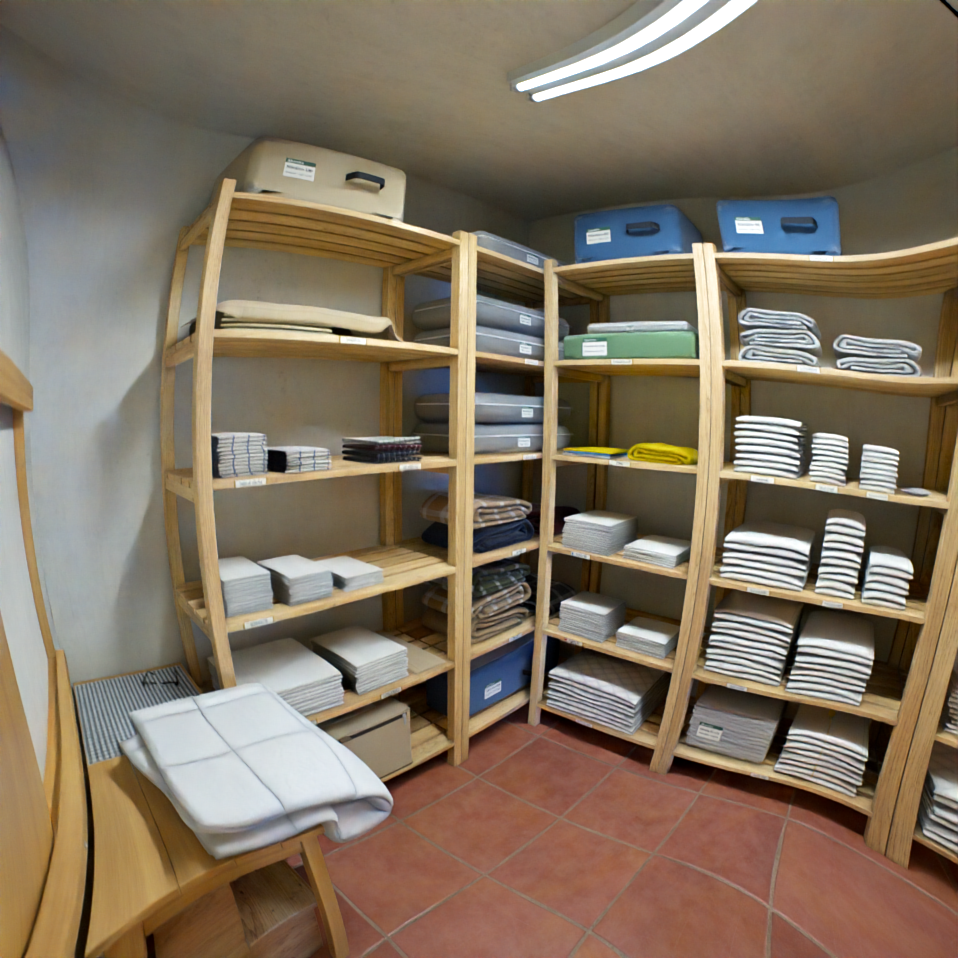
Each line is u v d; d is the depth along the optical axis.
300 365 1.800
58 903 0.359
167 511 1.445
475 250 1.736
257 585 1.358
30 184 0.986
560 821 1.612
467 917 1.126
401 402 2.094
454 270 1.712
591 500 2.514
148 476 1.431
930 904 1.103
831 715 1.454
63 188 1.031
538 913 1.133
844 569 1.346
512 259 1.888
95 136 1.063
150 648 1.460
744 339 1.549
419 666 1.861
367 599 2.151
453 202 2.216
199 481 1.155
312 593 1.468
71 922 0.346
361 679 1.642
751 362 1.495
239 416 1.653
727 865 1.213
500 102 1.328
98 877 0.634
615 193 2.089
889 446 1.492
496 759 2.047
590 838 1.493
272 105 1.218
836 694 1.336
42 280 1.034
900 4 0.882
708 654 1.753
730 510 2.029
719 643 1.715
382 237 1.580
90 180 1.071
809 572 1.680
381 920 1.095
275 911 0.888
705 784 1.703
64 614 1.204
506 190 2.190
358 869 1.324
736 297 1.874
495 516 2.078
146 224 1.237
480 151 1.760
